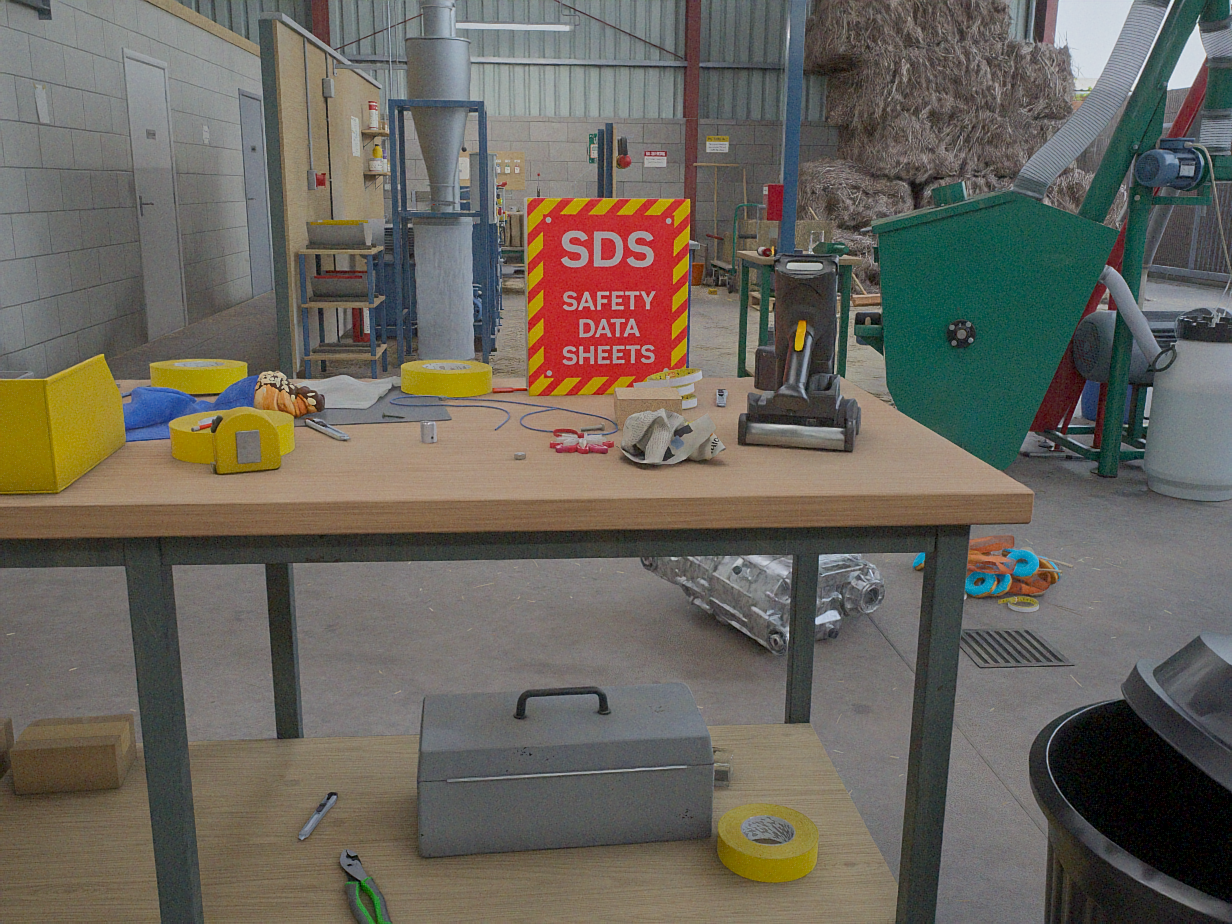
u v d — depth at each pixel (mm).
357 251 6538
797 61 5178
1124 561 3679
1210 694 1086
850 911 1532
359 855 1648
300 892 1560
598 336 1791
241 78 11400
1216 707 1070
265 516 1193
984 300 4395
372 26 14548
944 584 1333
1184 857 1364
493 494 1223
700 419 1362
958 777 2313
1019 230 4308
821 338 1443
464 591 3343
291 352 6570
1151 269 15637
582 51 14805
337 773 1877
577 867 1624
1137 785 1344
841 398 1481
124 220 7995
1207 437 4318
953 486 1276
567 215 1736
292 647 1957
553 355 1785
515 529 1220
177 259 9224
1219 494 4391
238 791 1818
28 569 3493
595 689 1717
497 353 8101
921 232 4385
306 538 1259
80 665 2804
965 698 2674
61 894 1550
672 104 15063
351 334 9042
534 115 14949
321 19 14168
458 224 7362
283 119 6285
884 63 12000
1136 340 4567
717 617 3089
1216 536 3958
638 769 1649
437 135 7232
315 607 3204
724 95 15092
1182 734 1063
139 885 1572
